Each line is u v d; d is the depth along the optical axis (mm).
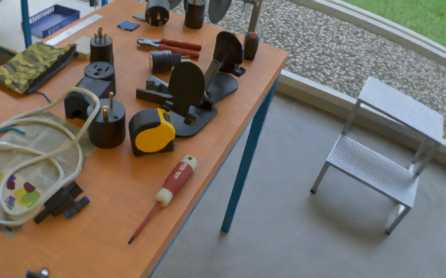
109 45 705
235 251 1444
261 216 1596
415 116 1587
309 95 2264
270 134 2014
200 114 686
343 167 1583
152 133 565
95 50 699
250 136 1132
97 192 527
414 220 1709
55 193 478
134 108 681
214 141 652
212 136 660
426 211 1768
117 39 860
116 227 490
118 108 586
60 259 435
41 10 2306
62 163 554
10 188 497
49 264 426
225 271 1370
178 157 609
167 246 521
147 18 913
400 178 1589
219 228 1515
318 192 1755
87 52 769
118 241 475
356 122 2230
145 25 935
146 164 585
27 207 481
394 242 1588
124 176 559
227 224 1458
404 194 1518
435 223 1712
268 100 1025
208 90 746
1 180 503
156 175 572
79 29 872
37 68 705
